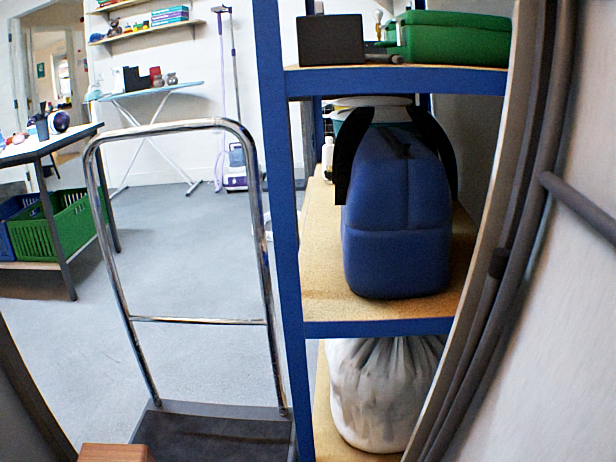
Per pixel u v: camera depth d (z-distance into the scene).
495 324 0.437
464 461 0.494
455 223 0.983
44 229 1.822
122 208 3.230
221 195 3.311
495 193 0.479
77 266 2.304
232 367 1.479
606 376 0.249
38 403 0.715
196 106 3.484
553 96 0.336
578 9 0.302
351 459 0.943
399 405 0.838
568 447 0.272
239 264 2.222
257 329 1.690
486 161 0.929
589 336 0.286
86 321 1.767
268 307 0.901
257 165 0.785
